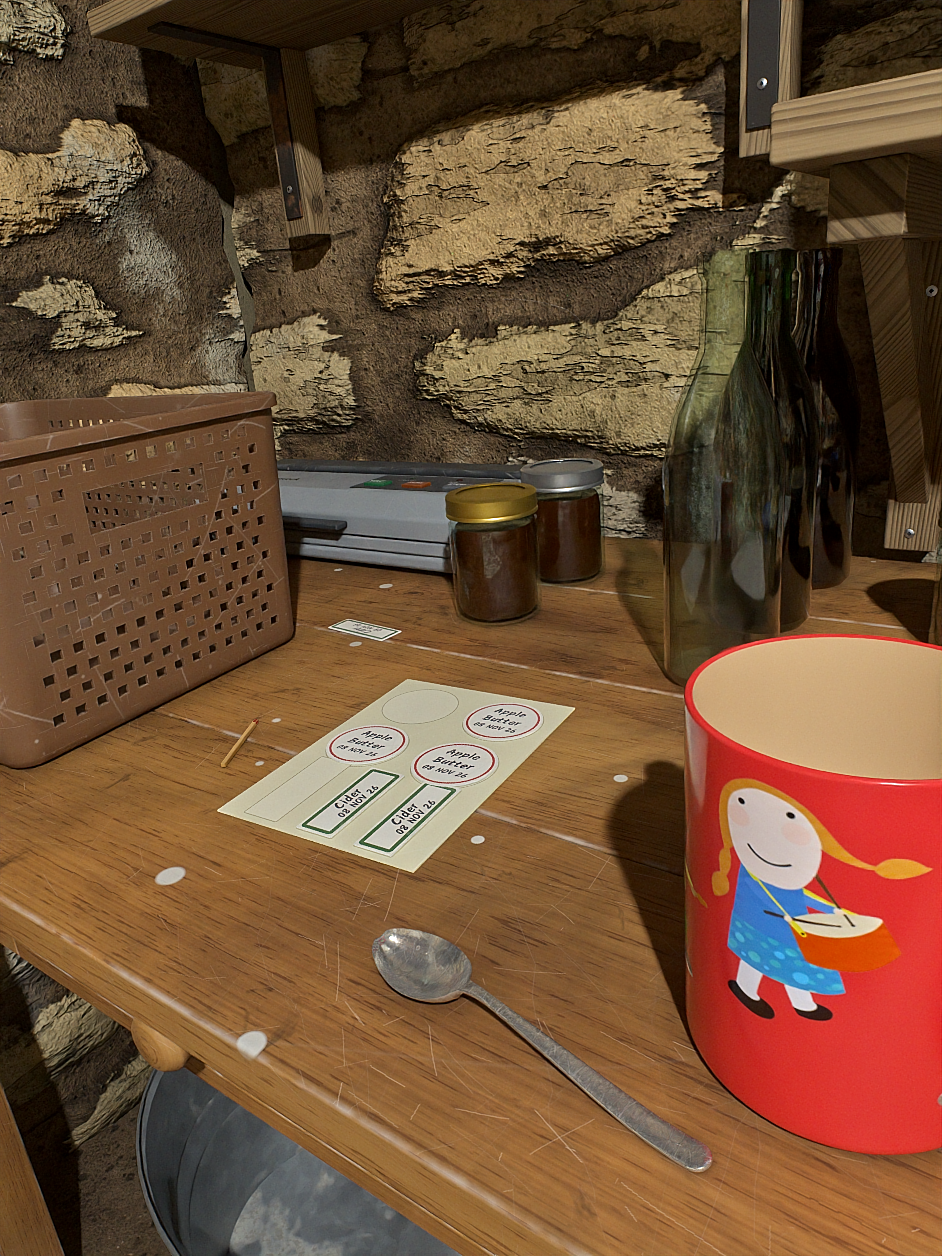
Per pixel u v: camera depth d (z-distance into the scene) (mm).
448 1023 301
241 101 1031
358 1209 1017
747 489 858
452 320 990
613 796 427
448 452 1054
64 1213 1050
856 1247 220
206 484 574
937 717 271
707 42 742
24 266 932
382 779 459
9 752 502
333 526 826
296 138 964
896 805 201
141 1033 395
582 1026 294
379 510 816
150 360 1067
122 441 516
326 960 336
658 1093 267
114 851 421
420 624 687
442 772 459
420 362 1018
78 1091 1121
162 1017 330
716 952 251
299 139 966
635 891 358
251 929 358
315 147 986
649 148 783
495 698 543
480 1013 304
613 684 552
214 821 439
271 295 1139
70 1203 1061
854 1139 239
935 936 213
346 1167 394
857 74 677
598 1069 278
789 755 297
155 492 733
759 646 284
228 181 1139
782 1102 246
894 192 432
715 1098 264
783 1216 229
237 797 457
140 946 354
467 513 636
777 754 297
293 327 1112
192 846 419
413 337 1034
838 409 784
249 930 357
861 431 780
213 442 573
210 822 438
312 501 874
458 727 510
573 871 374
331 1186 1047
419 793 442
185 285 1091
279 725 537
